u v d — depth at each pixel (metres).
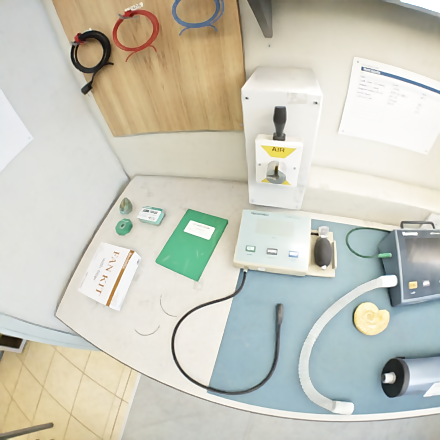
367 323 0.372
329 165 0.553
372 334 0.353
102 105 0.530
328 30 0.263
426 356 0.286
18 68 0.262
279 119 0.268
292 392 0.323
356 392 0.291
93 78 0.428
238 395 0.334
